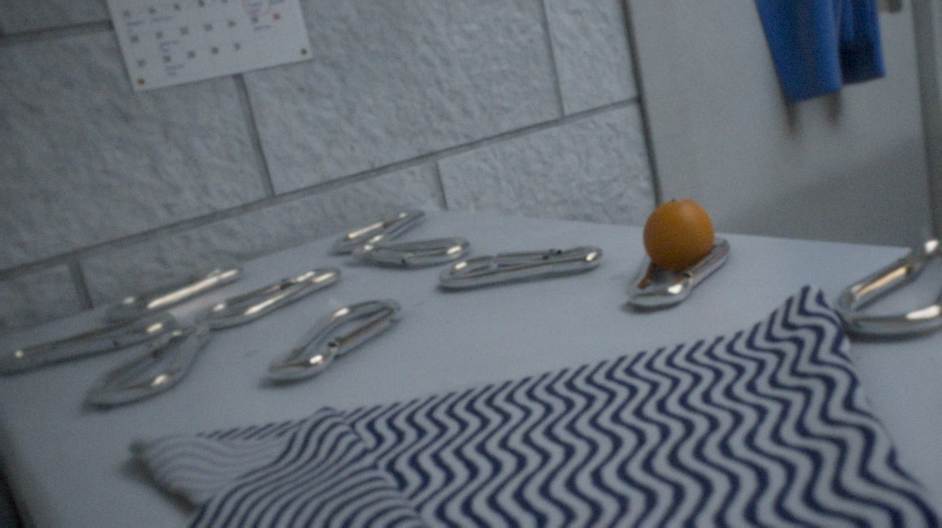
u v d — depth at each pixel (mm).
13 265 940
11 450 576
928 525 301
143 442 490
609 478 381
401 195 1198
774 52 1645
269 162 1090
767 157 1667
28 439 581
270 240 1099
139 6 989
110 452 530
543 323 604
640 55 1404
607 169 1404
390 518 355
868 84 1830
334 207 1144
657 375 475
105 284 994
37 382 709
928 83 1923
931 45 1893
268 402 560
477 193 1268
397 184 1193
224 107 1054
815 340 451
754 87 1631
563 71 1339
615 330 563
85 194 975
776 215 1695
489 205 1281
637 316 580
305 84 1109
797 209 1730
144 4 992
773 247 671
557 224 898
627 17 1397
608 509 358
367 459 413
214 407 570
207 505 416
